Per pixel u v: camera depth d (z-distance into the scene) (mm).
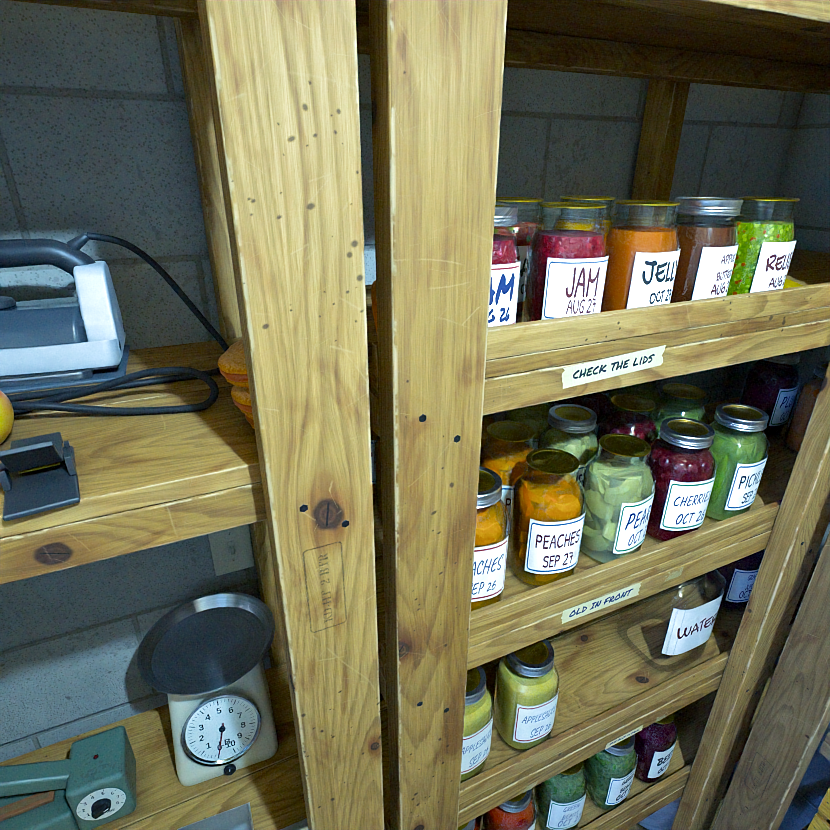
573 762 930
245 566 1038
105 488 429
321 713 562
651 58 872
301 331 398
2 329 597
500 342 526
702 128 1109
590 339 574
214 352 735
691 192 1161
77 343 619
